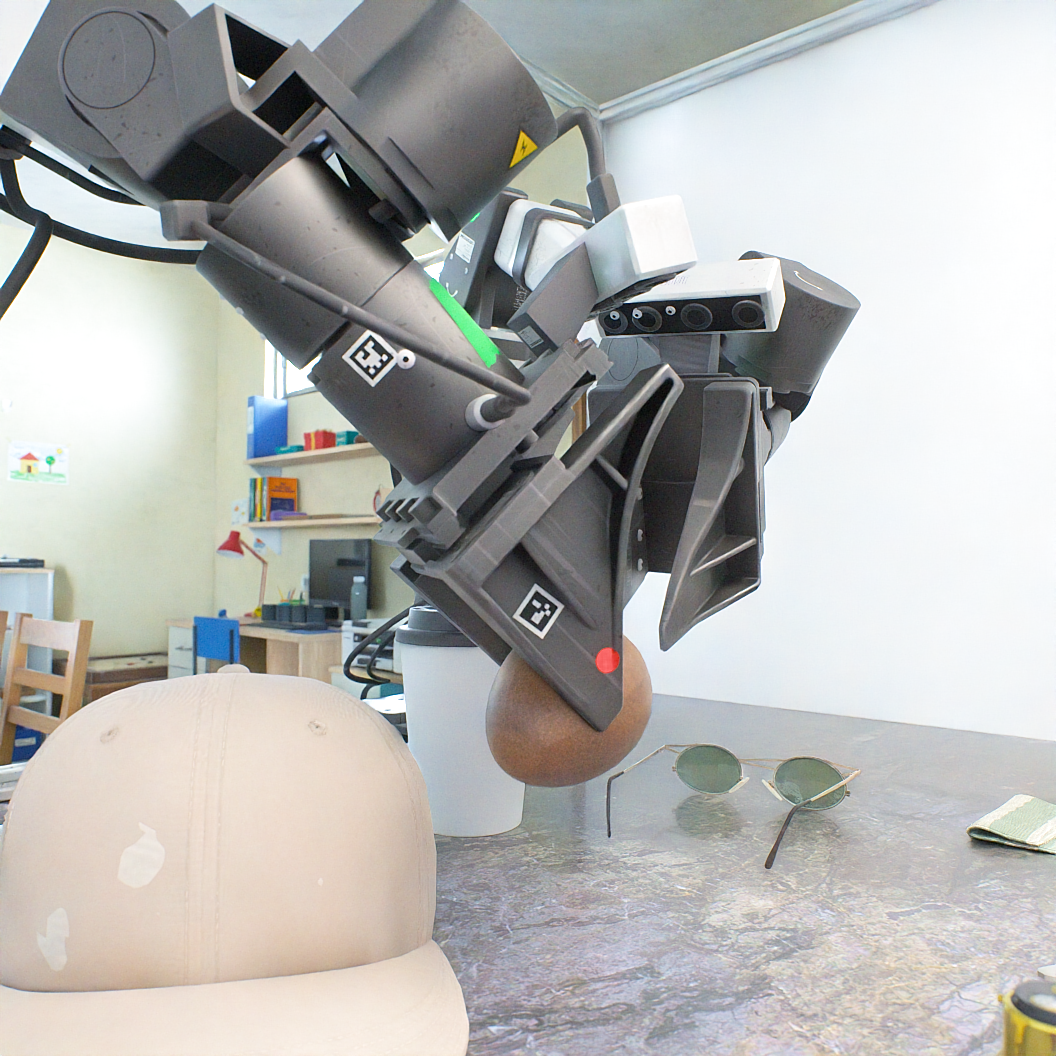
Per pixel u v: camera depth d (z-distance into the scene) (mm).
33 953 295
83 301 4770
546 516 291
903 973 353
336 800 317
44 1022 272
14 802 319
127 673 4239
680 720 906
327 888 306
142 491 4995
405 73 272
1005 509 834
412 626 544
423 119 271
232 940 287
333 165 3818
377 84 275
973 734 833
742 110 1025
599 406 428
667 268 301
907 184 900
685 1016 321
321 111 290
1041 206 818
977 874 464
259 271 259
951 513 866
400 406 293
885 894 437
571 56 2968
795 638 969
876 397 917
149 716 317
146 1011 270
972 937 386
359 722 350
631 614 1111
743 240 1021
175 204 267
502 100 274
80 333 4757
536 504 272
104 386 4847
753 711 959
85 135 279
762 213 1006
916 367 891
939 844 513
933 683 873
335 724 339
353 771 329
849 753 754
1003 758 733
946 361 872
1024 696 819
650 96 1086
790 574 975
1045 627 809
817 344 462
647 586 1097
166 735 308
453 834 527
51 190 4063
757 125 1012
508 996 335
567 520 294
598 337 584
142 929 283
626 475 292
